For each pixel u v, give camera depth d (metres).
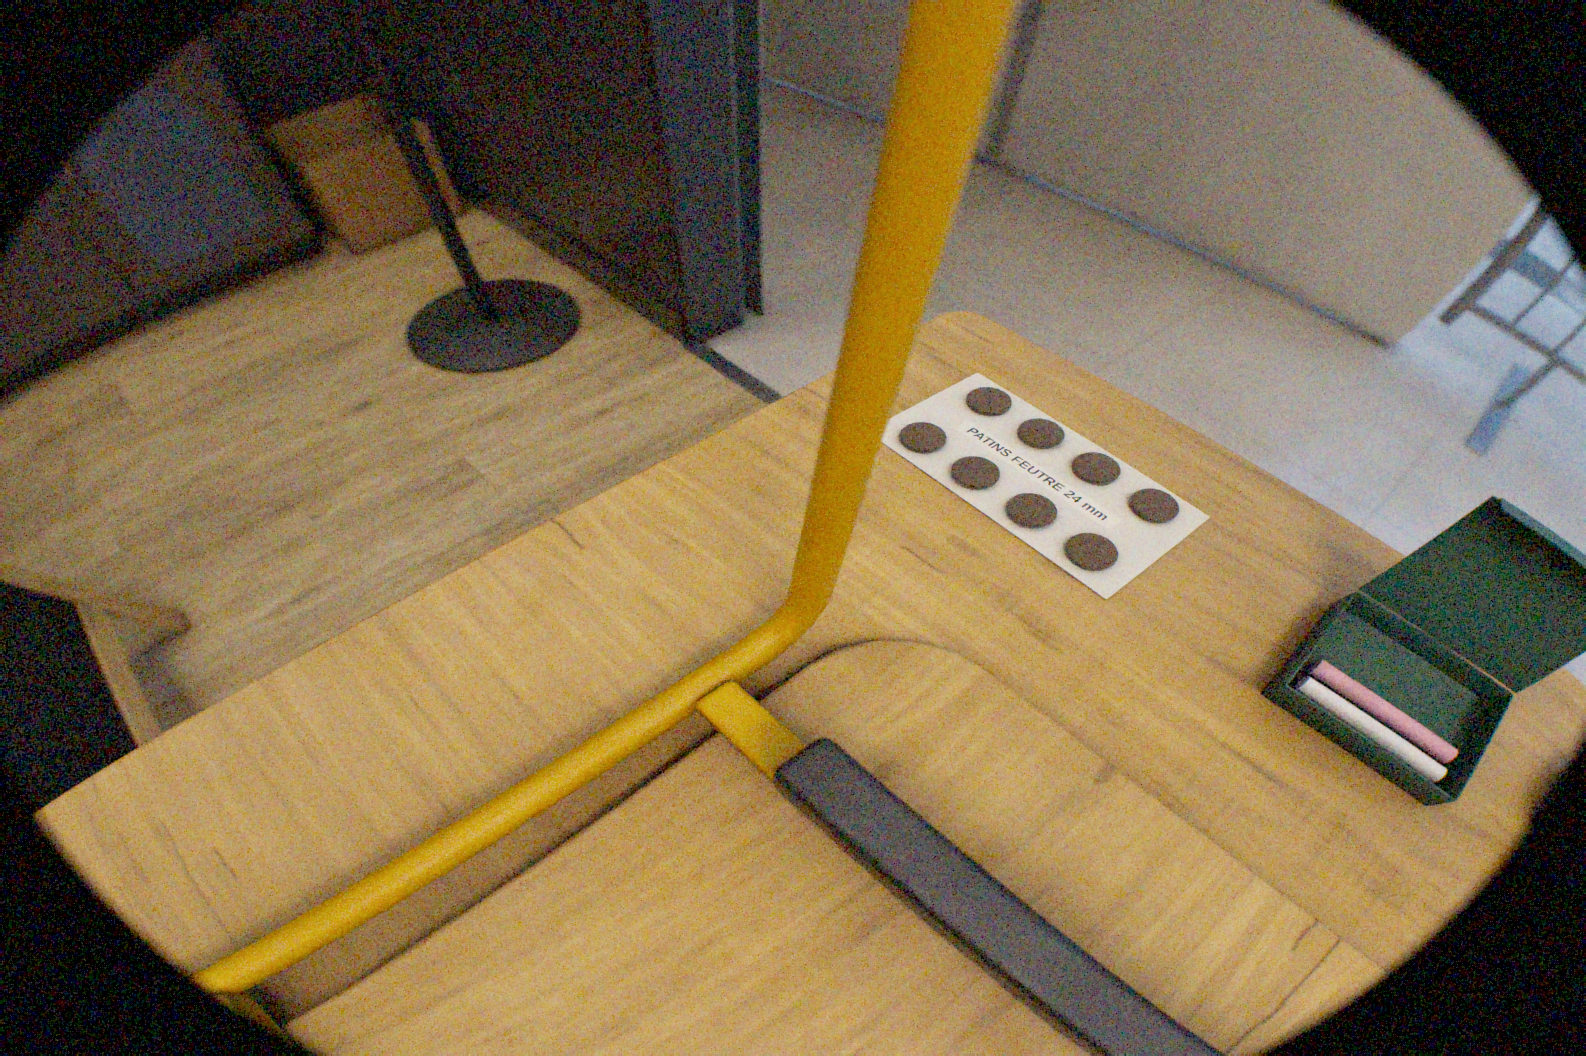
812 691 0.281
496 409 1.337
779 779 0.204
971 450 0.371
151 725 0.786
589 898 0.232
